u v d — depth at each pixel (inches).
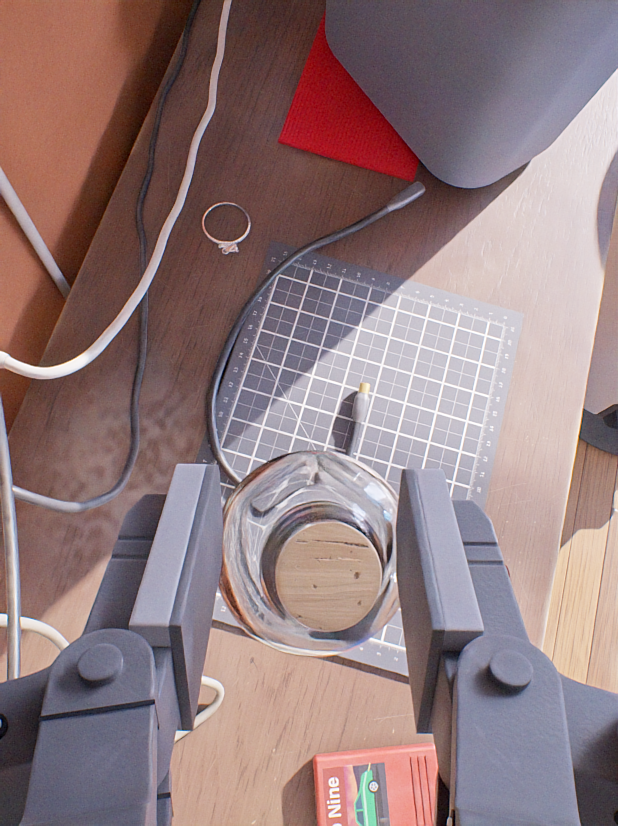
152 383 21.07
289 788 18.19
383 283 22.59
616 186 24.63
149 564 3.79
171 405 20.92
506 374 22.02
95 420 20.59
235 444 20.62
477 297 22.87
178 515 4.15
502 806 2.68
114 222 22.54
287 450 20.70
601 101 25.68
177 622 3.46
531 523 20.81
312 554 3.85
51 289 23.03
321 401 21.24
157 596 3.60
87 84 21.37
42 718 2.94
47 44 18.46
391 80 22.05
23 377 22.85
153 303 21.83
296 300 22.15
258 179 23.47
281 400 21.14
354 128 24.20
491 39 17.31
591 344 22.73
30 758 3.00
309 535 3.86
